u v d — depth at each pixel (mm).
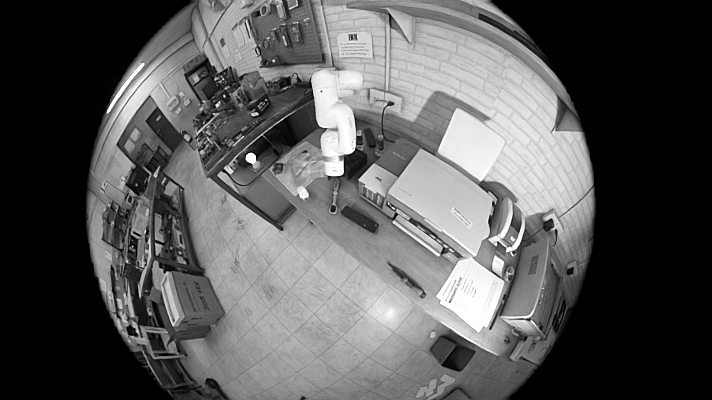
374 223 540
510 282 340
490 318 301
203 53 1110
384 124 770
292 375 778
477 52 170
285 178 703
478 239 324
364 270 1177
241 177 988
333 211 582
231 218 1562
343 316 1030
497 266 392
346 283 1148
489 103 288
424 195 406
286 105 724
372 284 1119
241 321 1039
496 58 131
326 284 1161
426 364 706
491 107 292
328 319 1029
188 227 1618
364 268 1185
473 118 324
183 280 866
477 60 197
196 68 1163
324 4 262
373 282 1125
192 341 837
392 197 435
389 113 686
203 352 788
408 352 805
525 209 382
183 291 774
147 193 889
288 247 1337
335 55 549
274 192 1137
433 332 824
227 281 1232
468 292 383
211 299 1053
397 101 569
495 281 367
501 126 306
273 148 1071
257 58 835
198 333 800
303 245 1330
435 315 379
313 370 809
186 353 695
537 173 251
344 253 1259
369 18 283
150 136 2093
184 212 1773
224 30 519
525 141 243
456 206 377
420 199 403
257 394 597
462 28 123
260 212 1065
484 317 315
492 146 316
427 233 435
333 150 489
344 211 574
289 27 438
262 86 829
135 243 657
